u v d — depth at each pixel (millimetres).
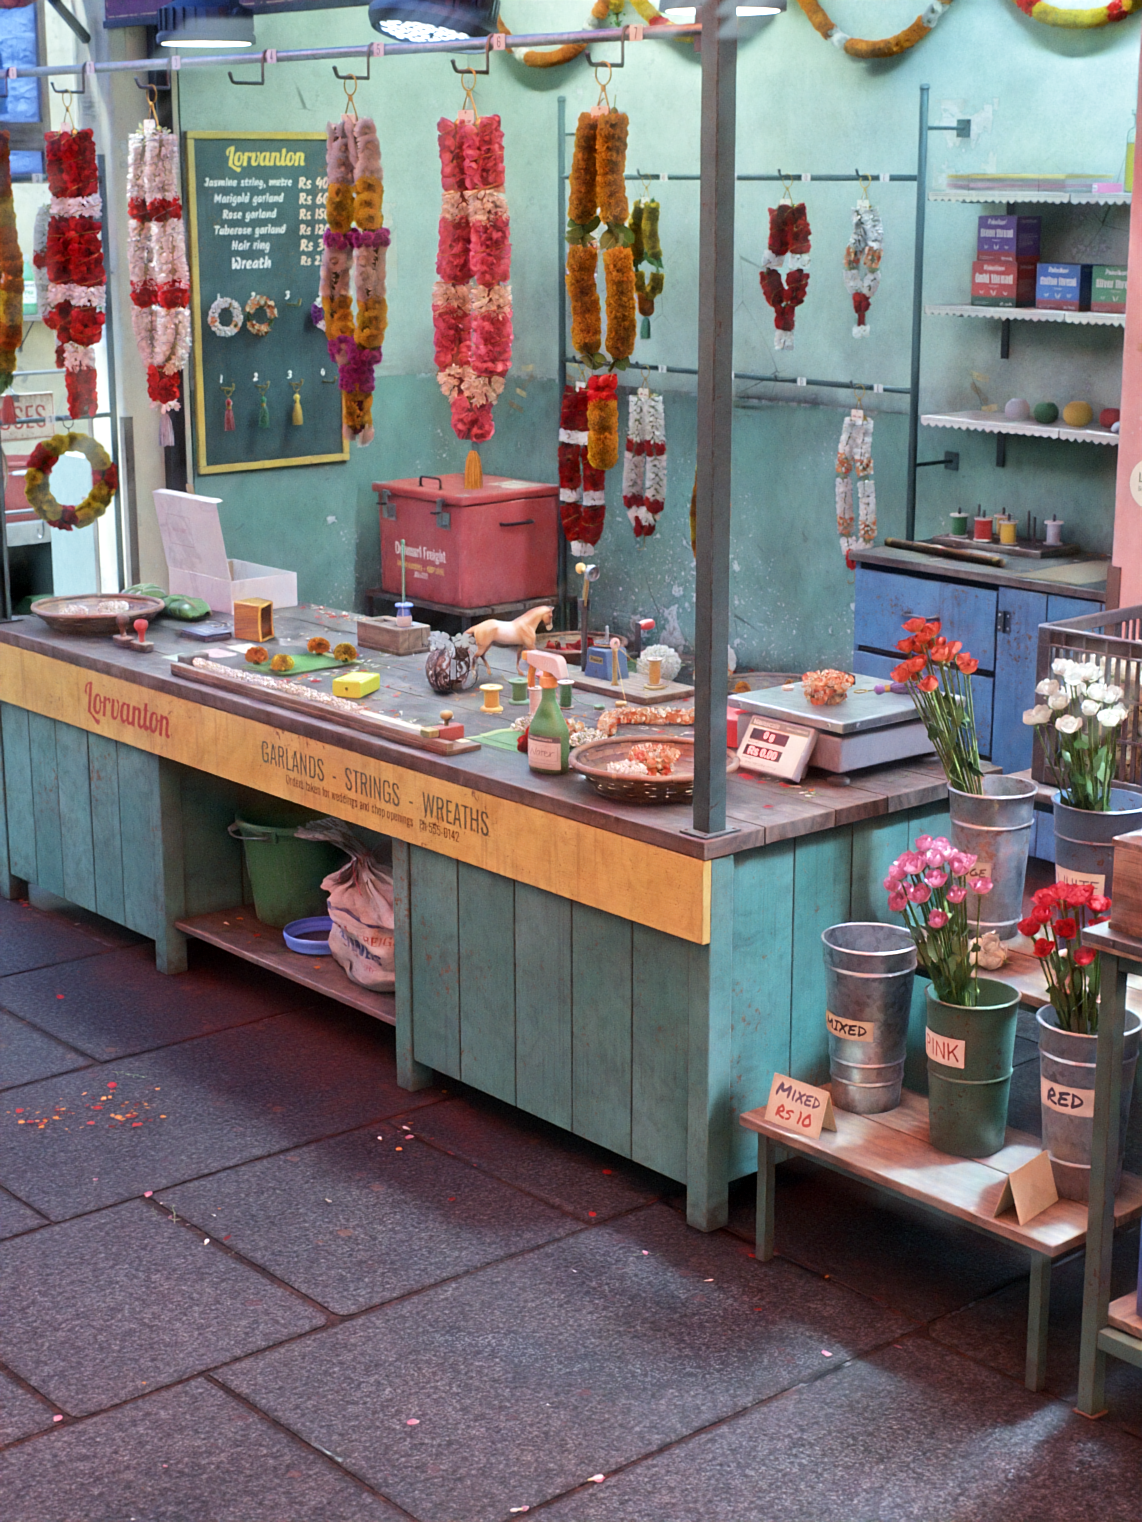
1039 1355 3599
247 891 5607
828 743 4309
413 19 4967
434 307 4248
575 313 3972
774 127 7087
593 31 3924
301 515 8020
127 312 7452
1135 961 3343
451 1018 4647
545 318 8025
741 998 4128
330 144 4414
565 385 7747
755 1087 4194
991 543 6442
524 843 4344
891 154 6759
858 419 6698
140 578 7656
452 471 8406
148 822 5448
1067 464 6457
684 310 7504
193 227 7524
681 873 4024
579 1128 4390
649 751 4385
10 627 5831
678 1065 4145
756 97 7124
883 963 3919
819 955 4242
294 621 5900
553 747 4384
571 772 4420
